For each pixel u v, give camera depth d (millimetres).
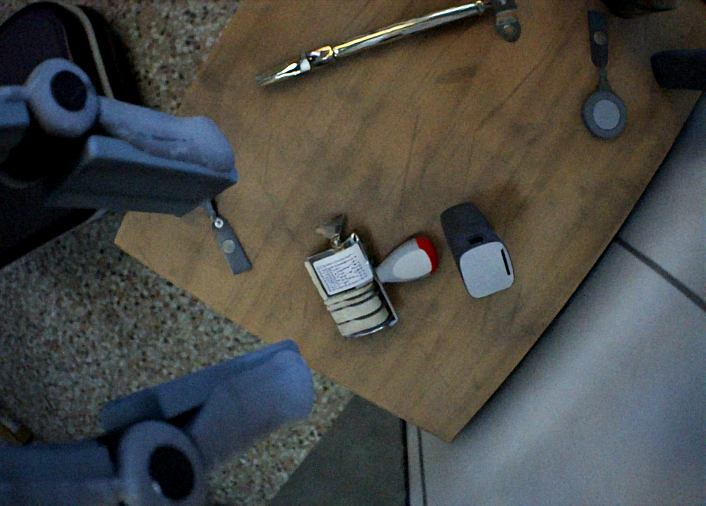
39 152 59
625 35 300
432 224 346
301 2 304
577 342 342
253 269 360
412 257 331
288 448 1315
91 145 62
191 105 326
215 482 1368
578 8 297
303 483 1352
